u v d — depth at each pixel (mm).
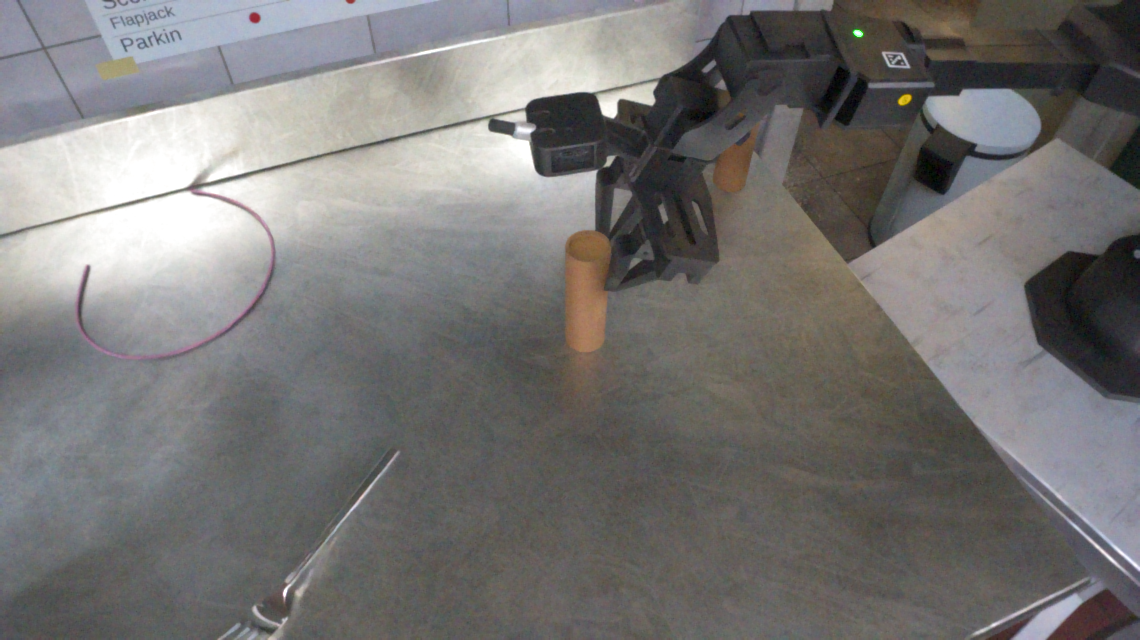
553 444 611
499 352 668
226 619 524
